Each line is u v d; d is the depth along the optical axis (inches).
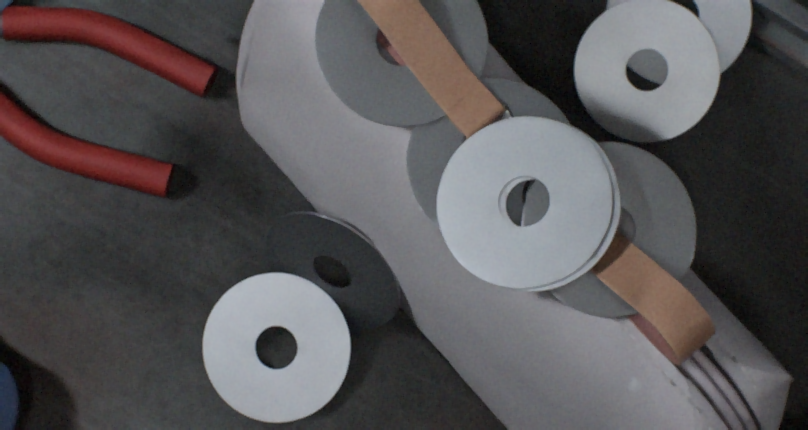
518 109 24.30
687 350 23.20
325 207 27.88
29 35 29.08
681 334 23.09
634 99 29.27
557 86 29.49
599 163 23.67
